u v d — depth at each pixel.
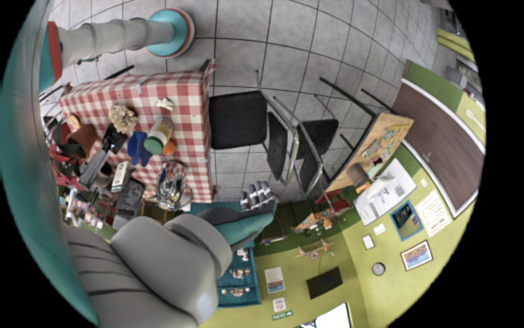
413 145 1.085
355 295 0.886
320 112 1.440
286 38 0.960
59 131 0.229
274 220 2.545
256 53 1.026
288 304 1.111
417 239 0.537
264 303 1.170
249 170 1.909
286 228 2.396
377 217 1.455
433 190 0.583
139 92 0.390
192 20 0.777
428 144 0.816
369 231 1.518
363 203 1.862
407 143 1.185
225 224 0.070
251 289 1.394
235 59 1.042
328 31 0.911
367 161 0.861
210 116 0.817
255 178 2.049
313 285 1.273
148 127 0.477
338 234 2.165
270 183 2.195
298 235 2.258
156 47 0.770
